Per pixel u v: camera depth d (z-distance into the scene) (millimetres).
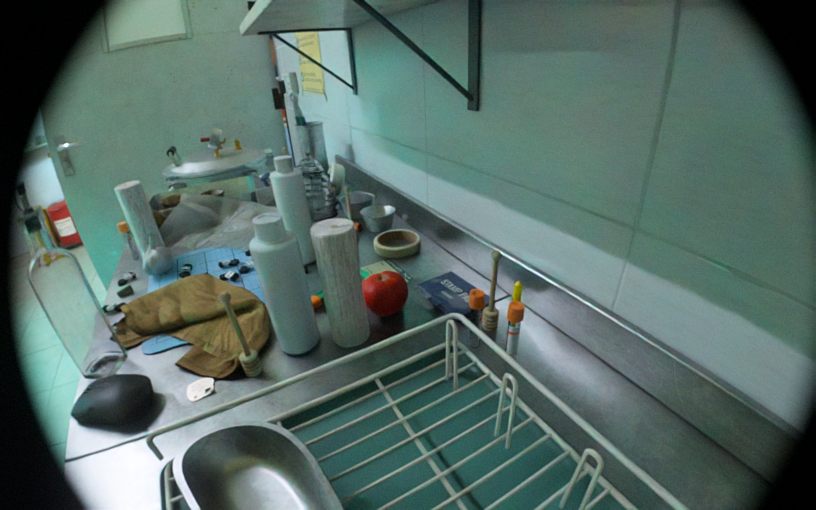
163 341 449
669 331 336
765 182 232
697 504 253
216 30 1394
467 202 579
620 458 234
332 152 1166
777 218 230
